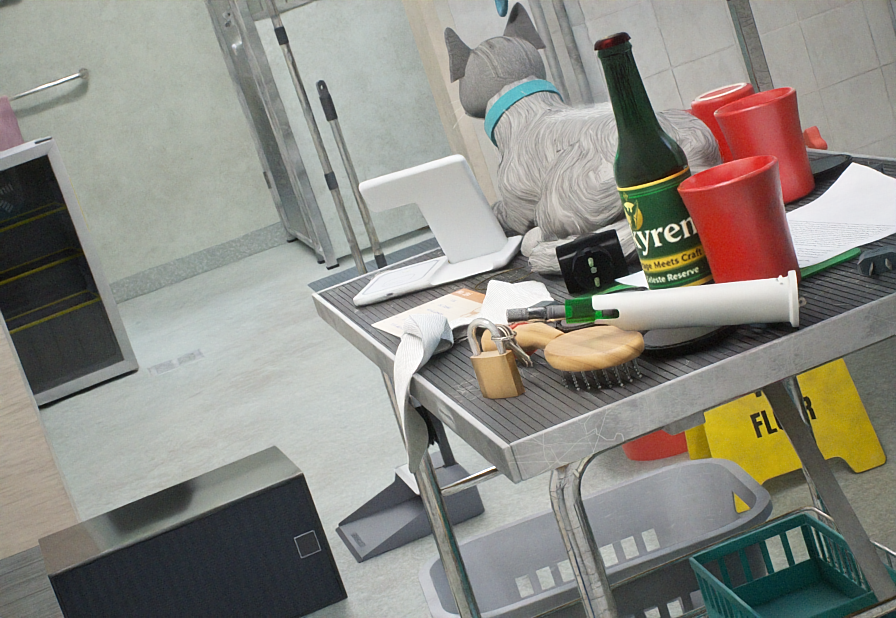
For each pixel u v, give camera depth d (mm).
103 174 8205
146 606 3428
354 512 3995
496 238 2026
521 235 2021
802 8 3957
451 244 2035
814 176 1858
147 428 5584
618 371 1426
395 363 1658
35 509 3685
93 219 8220
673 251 1509
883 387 3713
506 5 2072
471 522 3738
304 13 7161
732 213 1446
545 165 1942
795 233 1669
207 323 7029
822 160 1919
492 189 3860
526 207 1994
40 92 8099
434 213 2005
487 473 2183
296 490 3481
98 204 8217
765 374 1360
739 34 2162
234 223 8362
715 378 1352
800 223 1706
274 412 5241
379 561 3690
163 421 5605
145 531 3439
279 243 8410
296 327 6366
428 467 2155
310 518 3495
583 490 3703
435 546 3667
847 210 1695
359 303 2002
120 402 6104
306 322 6395
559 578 2818
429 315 1661
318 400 5207
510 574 2812
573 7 3845
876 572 1507
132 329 7470
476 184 1976
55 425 6087
